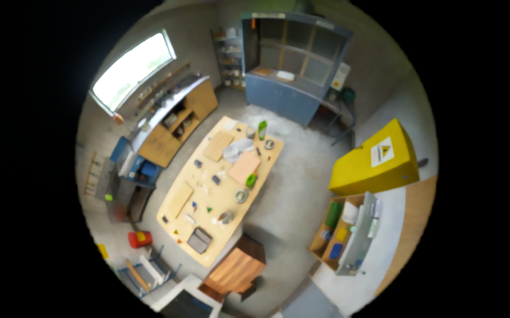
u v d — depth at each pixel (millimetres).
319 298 442
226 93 2655
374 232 513
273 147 959
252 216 1521
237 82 2534
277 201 1609
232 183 855
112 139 693
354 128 1942
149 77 881
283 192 1662
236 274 703
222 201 798
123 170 849
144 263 546
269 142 947
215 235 686
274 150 968
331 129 1779
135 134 1088
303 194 1639
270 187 1696
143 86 888
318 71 1321
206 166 910
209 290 617
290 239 1359
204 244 633
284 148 1963
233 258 788
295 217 1499
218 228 711
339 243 878
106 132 534
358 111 1552
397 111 605
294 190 1670
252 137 988
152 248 1077
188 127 2065
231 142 1001
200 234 679
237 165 889
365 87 1056
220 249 640
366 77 894
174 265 1021
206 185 845
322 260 798
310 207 1550
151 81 976
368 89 1035
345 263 487
